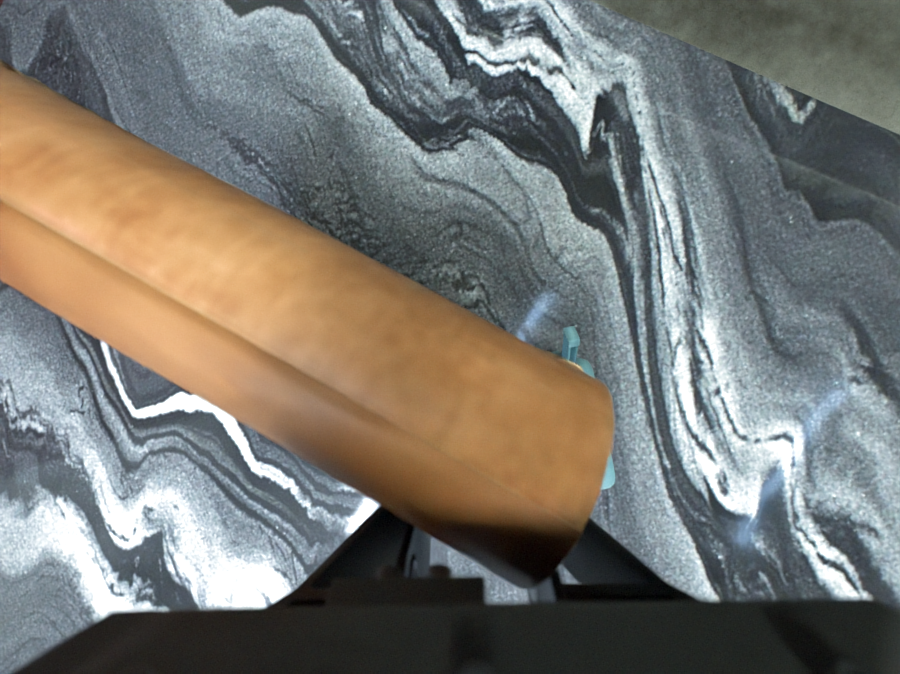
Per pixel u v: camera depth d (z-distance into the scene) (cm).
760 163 30.6
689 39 101.4
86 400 35.7
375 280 7.6
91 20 35.7
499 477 6.1
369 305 7.0
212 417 34.7
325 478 33.7
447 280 32.8
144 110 35.2
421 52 33.0
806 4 98.9
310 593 7.5
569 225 31.9
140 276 6.8
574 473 6.1
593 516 31.7
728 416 30.8
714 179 30.9
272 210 8.5
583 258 31.8
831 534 30.1
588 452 6.3
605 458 6.3
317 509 33.8
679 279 31.1
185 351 6.9
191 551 34.8
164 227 7.0
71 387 35.9
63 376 35.9
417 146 33.0
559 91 31.9
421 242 33.0
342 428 6.5
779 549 30.4
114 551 35.5
